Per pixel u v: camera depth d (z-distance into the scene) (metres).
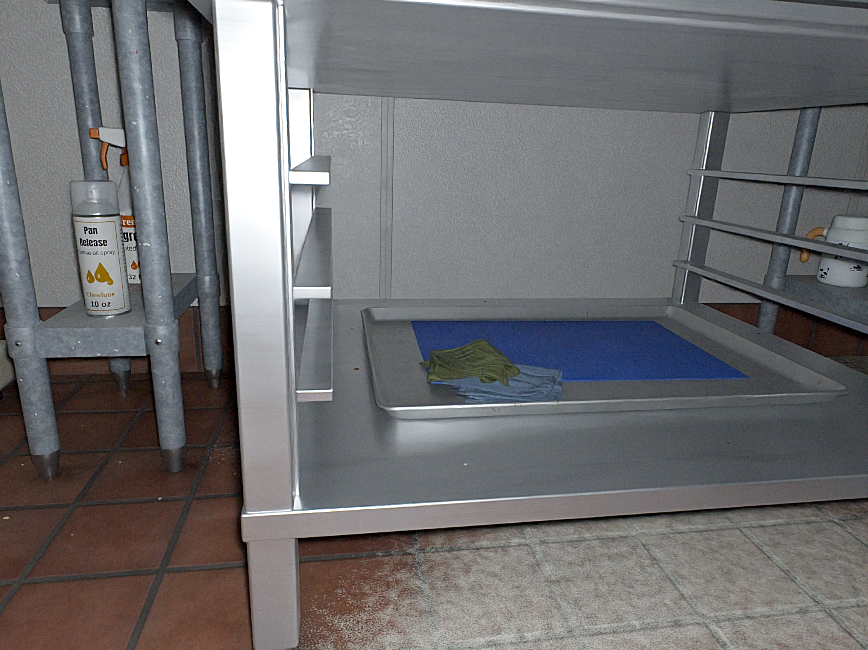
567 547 0.814
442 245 1.390
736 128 1.426
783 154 1.466
